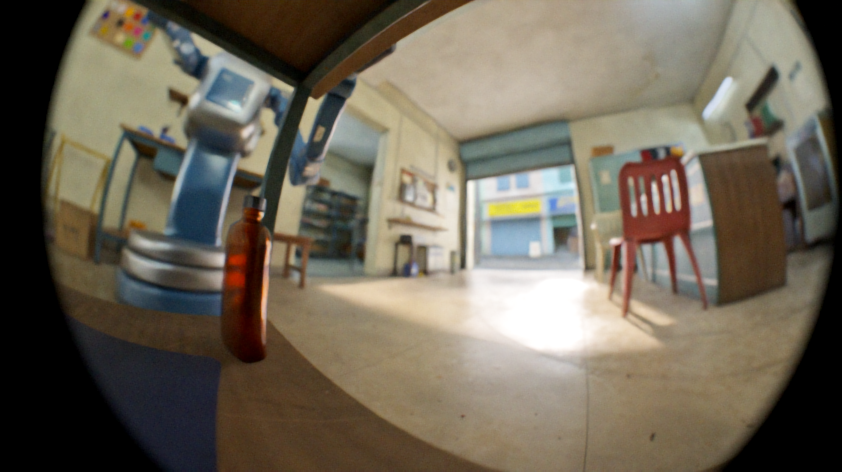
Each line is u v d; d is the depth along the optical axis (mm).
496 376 504
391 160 3291
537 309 1231
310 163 722
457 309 1303
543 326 907
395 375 501
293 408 121
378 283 2166
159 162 690
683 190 821
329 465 72
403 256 3228
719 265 580
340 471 69
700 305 630
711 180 696
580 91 3290
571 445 205
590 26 2098
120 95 569
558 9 1989
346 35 363
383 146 3321
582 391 364
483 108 4058
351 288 1734
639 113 3374
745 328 251
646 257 1676
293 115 439
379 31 339
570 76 3006
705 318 483
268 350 208
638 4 1586
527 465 183
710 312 509
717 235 624
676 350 382
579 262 6146
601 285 1814
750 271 442
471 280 2804
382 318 1028
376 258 2783
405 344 730
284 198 1881
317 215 5582
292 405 124
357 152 6140
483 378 497
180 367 93
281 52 396
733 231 565
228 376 125
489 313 1203
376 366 539
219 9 247
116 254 512
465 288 2145
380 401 373
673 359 346
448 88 3574
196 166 679
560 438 230
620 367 419
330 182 5671
